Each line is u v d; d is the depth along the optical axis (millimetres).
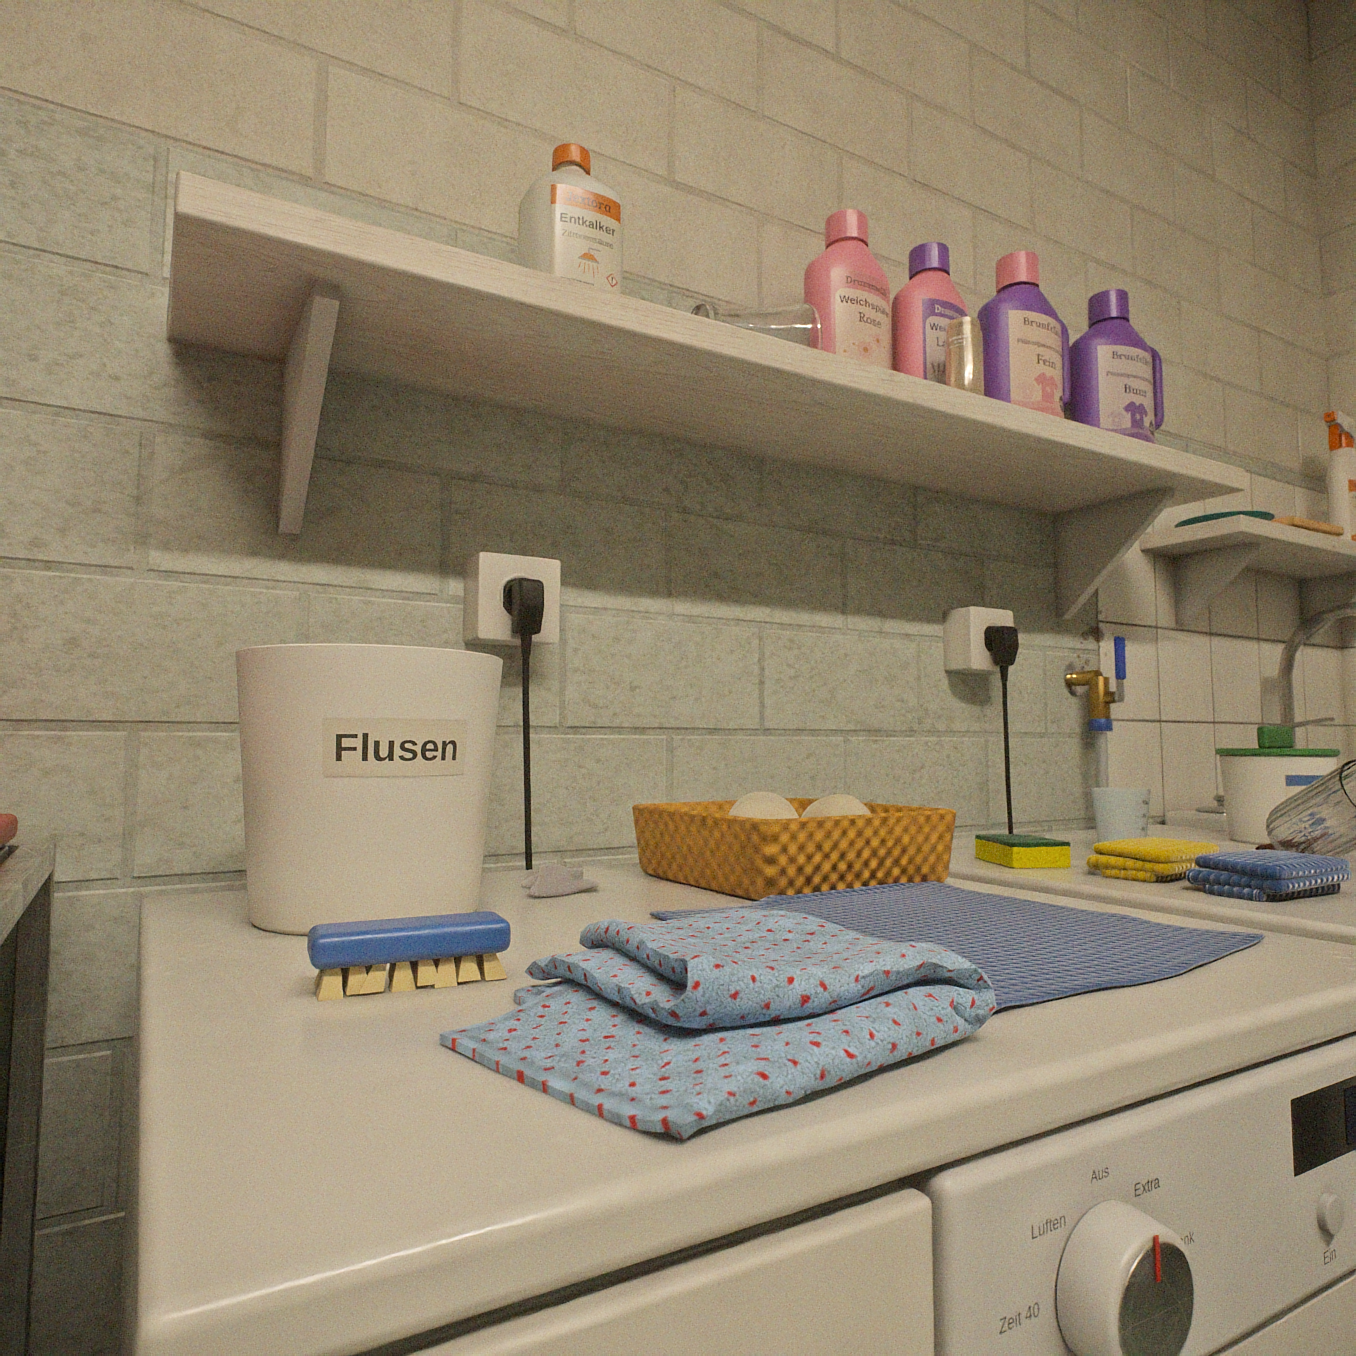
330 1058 328
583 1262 226
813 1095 295
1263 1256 371
